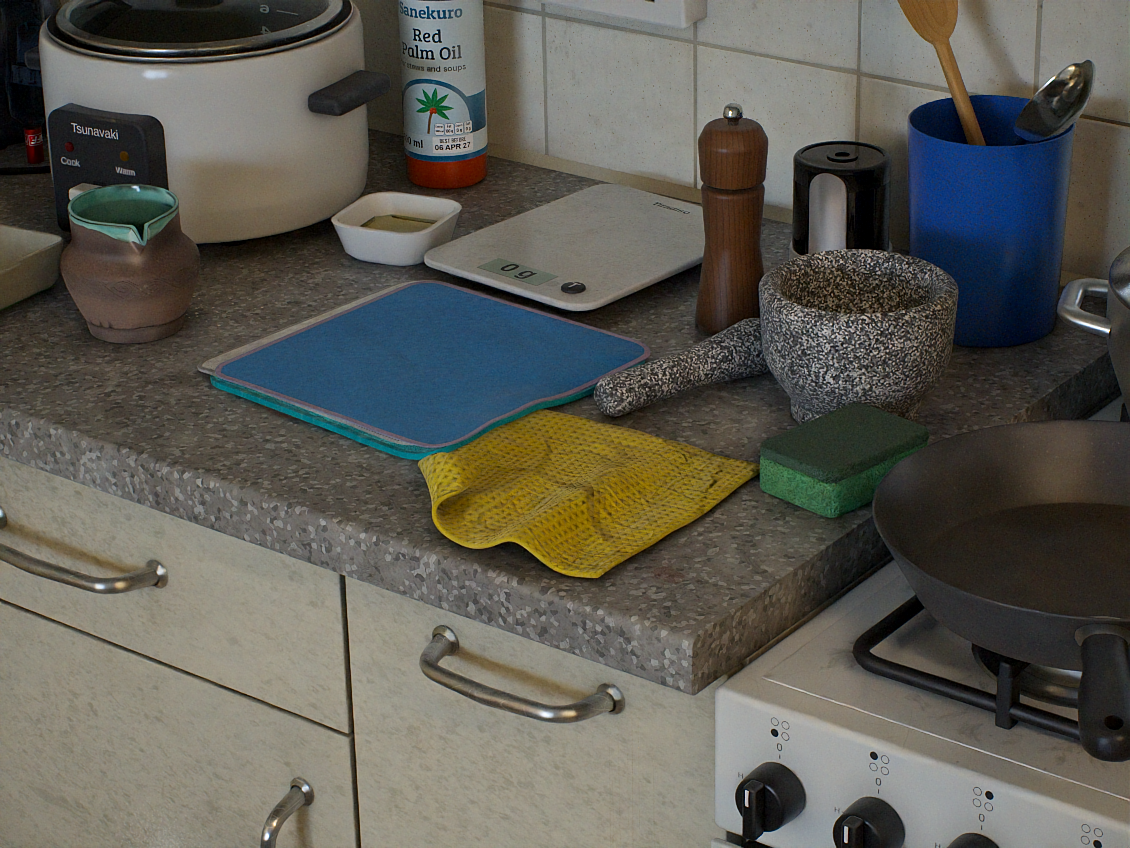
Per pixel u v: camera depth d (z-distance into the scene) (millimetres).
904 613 1641
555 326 1989
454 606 1685
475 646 1742
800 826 1594
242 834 1951
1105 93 1995
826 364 1781
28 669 2040
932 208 1929
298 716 1875
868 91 2118
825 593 1692
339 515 1733
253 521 1771
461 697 1766
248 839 1949
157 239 1964
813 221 2052
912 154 1936
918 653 1626
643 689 1666
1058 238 1943
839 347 1772
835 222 2045
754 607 1626
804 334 1780
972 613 1517
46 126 2207
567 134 2313
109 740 2009
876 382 1782
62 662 2011
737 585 1636
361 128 2204
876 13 2090
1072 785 1493
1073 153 2028
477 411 1852
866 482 1723
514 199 2258
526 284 2036
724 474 1764
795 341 1787
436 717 1787
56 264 2080
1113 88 1990
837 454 1723
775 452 1730
